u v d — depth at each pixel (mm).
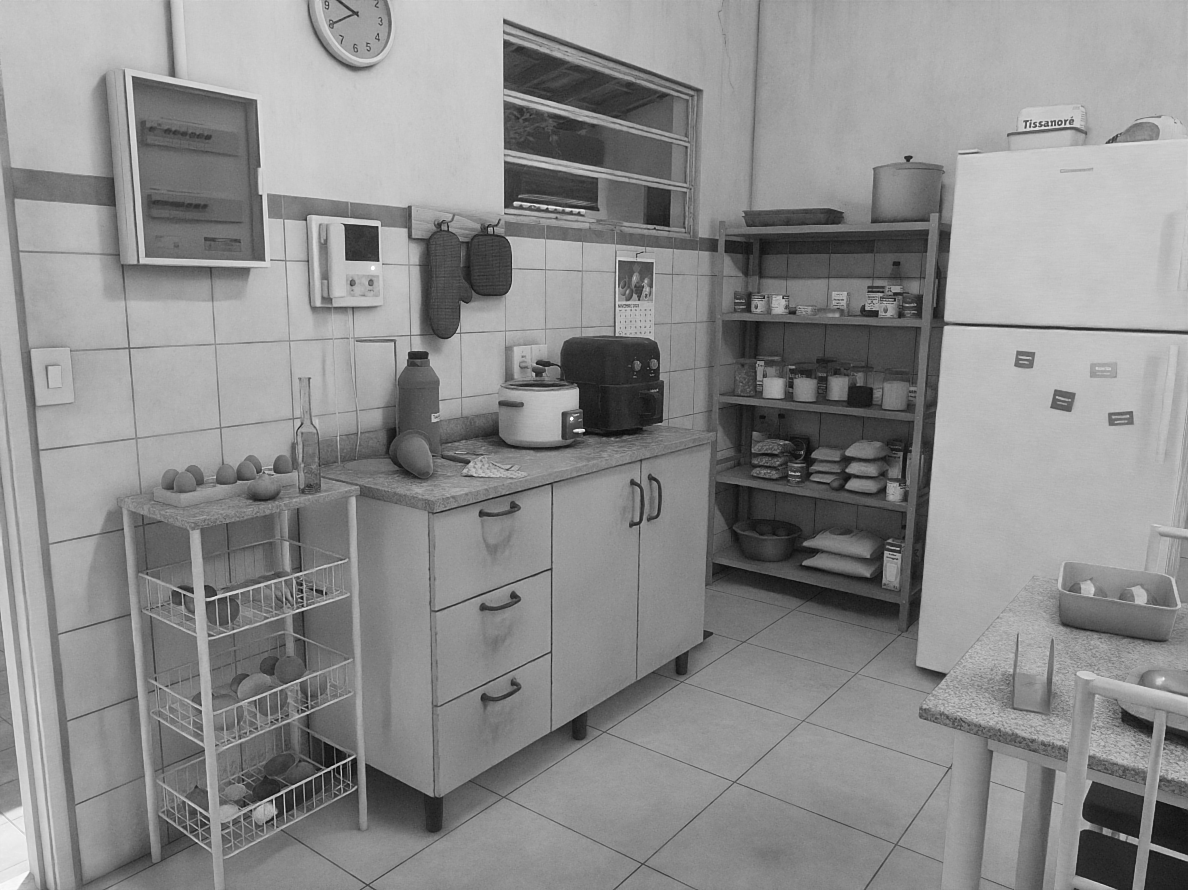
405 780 2210
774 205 4018
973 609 2986
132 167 1824
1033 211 2716
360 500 2168
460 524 2087
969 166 2809
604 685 2654
